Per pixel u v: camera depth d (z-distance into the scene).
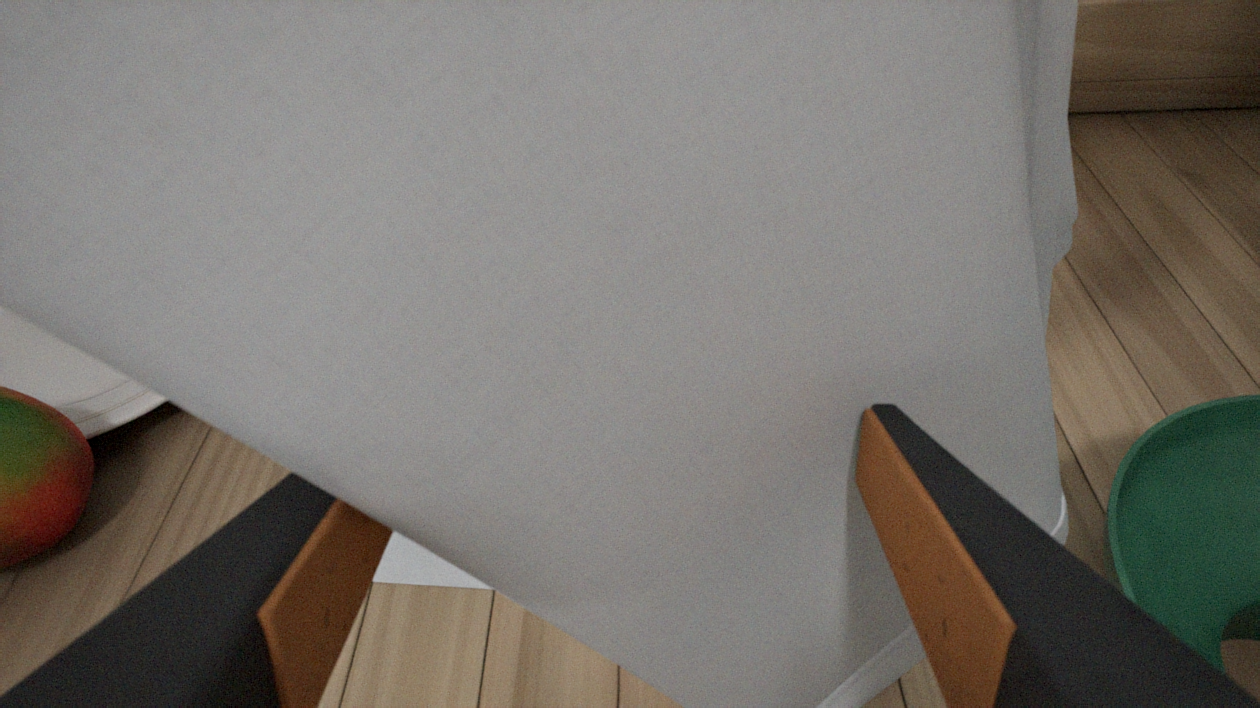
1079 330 0.356
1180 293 0.371
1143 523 0.230
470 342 0.083
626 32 0.075
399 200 0.073
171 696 0.066
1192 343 0.347
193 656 0.070
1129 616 0.075
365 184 0.070
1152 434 0.229
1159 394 0.327
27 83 0.054
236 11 0.059
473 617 0.269
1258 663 0.246
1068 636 0.073
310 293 0.071
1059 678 0.069
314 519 0.091
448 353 0.082
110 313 0.065
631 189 0.085
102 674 0.068
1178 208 0.419
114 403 0.328
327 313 0.073
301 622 0.084
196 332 0.068
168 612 0.075
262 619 0.077
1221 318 0.358
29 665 0.263
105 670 0.068
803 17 0.079
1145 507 0.232
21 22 0.053
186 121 0.060
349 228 0.071
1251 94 0.484
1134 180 0.440
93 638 0.072
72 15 0.054
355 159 0.069
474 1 0.068
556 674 0.253
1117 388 0.330
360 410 0.079
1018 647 0.075
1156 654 0.070
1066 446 0.310
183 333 0.068
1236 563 0.237
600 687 0.250
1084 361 0.342
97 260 0.062
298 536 0.088
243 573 0.081
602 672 0.253
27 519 0.265
